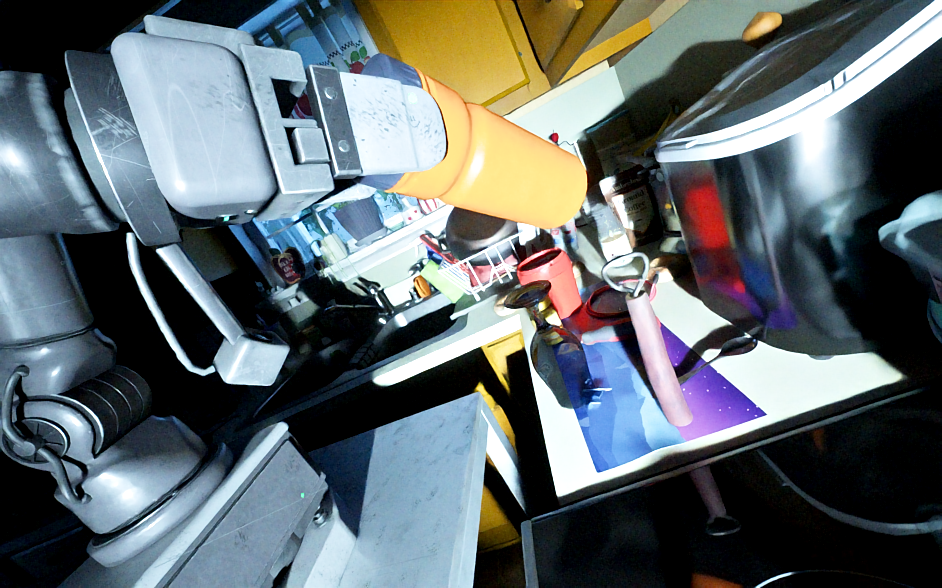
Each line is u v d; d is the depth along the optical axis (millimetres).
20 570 1245
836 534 238
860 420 292
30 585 1273
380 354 1193
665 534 285
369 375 939
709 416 363
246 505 377
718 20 707
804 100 265
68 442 308
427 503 445
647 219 821
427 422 610
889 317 312
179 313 1570
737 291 393
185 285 149
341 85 135
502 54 933
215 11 1183
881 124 260
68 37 955
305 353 1562
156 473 341
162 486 342
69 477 322
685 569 259
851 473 263
